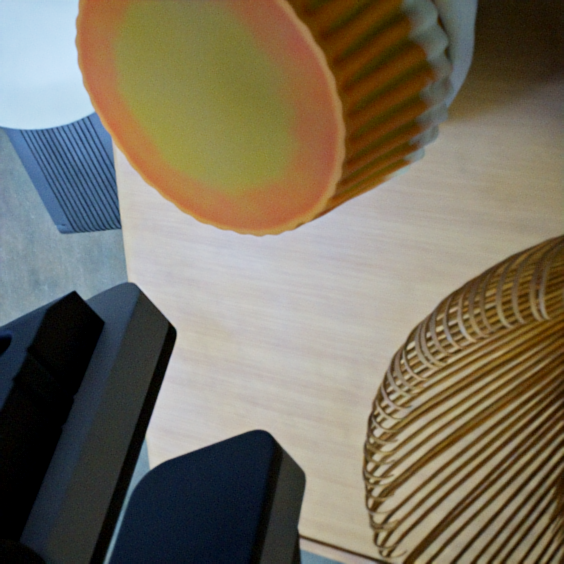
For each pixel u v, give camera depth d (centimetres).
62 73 69.0
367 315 24.6
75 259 162.6
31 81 70.8
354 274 24.4
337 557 27.6
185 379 28.8
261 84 17.7
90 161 72.6
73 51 67.7
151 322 11.9
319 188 18.2
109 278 159.6
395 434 13.6
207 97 18.7
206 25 17.8
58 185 75.7
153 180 20.8
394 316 24.2
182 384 28.9
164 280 28.0
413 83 17.8
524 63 20.3
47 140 73.7
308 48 16.7
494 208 21.8
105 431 10.6
